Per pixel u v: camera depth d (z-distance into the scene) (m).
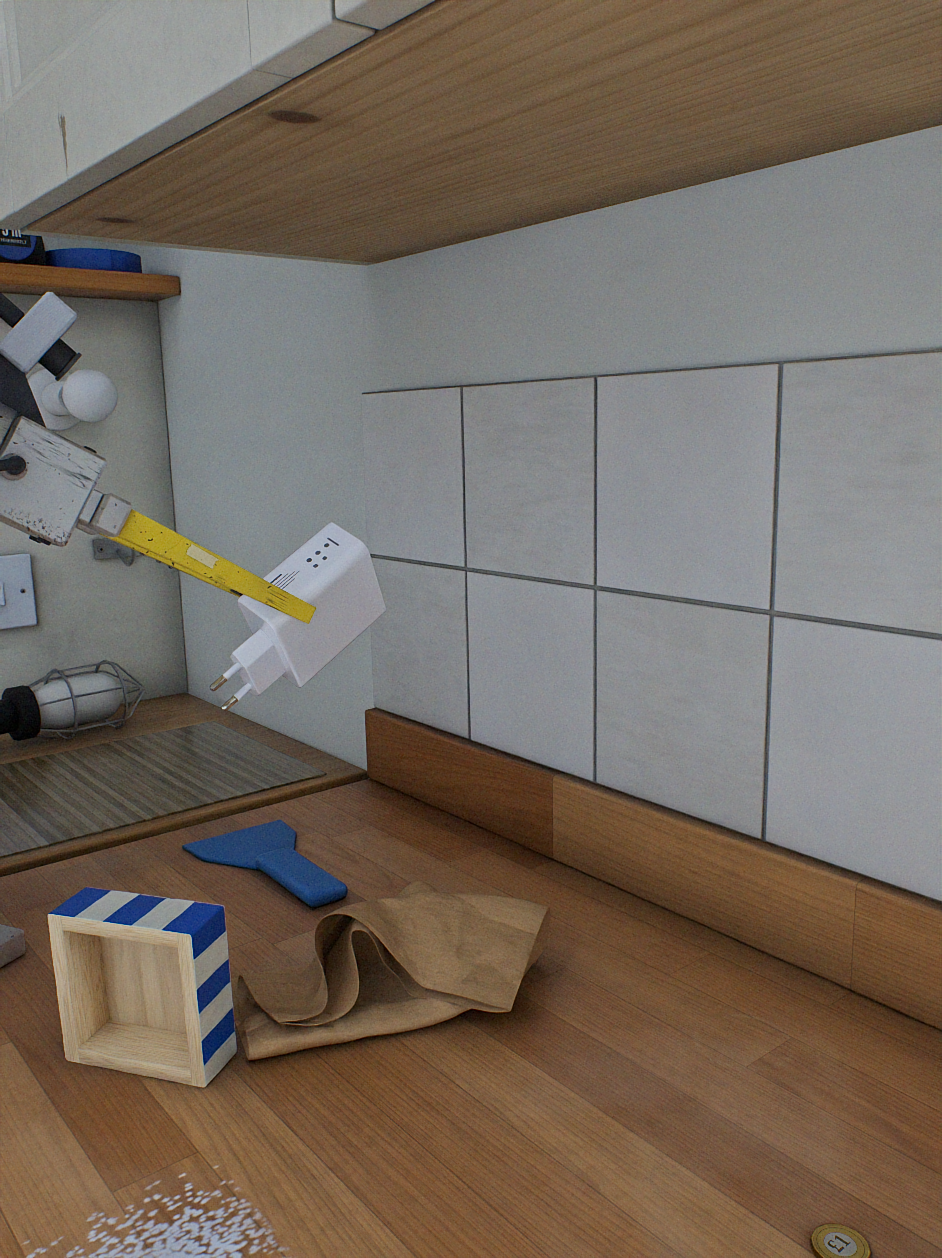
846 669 0.602
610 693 0.755
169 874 0.809
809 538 0.609
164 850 0.856
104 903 0.560
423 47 0.400
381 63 0.417
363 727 1.046
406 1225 0.447
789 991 0.622
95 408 1.107
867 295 0.568
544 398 0.765
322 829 0.893
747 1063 0.554
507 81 0.442
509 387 0.793
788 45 0.407
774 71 0.437
